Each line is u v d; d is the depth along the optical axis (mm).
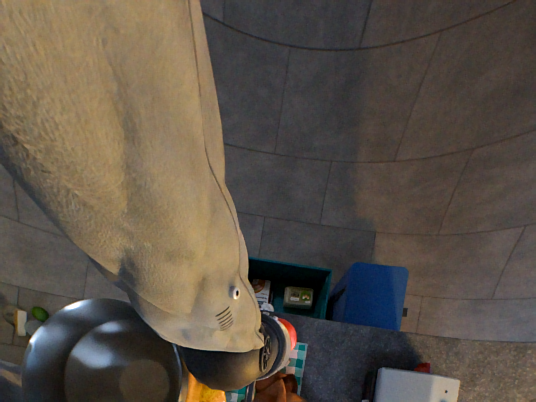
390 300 1238
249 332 198
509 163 1537
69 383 302
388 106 1544
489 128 1540
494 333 1523
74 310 257
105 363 333
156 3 79
